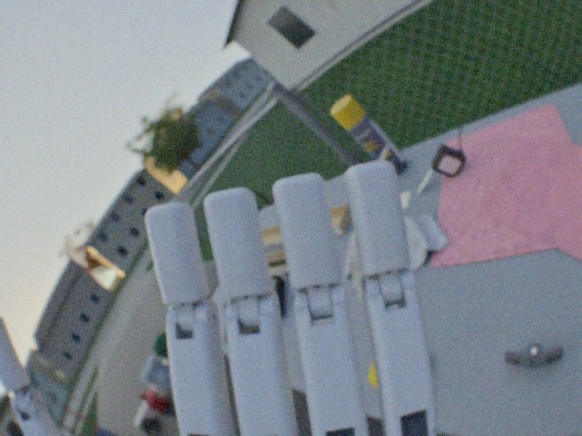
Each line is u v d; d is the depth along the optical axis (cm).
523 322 26.9
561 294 23.8
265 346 7.2
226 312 7.9
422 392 6.1
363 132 63.7
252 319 7.8
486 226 40.7
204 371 7.1
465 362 30.6
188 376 7.1
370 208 7.4
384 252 7.4
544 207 32.1
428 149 66.6
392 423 5.9
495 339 29.1
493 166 45.8
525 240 32.9
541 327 24.1
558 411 14.6
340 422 6.1
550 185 32.5
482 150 50.4
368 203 7.4
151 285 761.1
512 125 45.9
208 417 6.5
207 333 7.7
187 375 7.1
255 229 7.8
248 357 7.2
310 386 6.7
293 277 7.7
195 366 7.2
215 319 8.4
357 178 7.4
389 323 7.0
